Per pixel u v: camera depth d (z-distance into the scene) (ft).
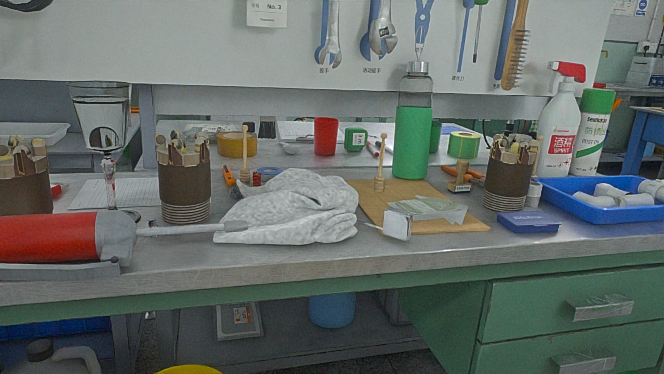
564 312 2.473
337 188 2.266
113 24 2.490
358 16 2.830
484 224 2.312
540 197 2.793
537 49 3.242
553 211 2.604
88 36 2.477
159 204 2.327
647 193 2.778
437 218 2.341
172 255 1.823
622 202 2.673
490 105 4.025
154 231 1.796
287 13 2.713
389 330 4.720
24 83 3.509
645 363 2.822
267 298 1.942
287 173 2.439
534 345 2.495
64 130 3.490
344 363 5.047
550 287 2.382
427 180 3.038
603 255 2.406
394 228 2.071
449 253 2.039
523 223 2.265
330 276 1.910
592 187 2.953
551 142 3.194
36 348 2.693
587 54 3.367
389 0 2.705
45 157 1.834
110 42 2.514
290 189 2.282
